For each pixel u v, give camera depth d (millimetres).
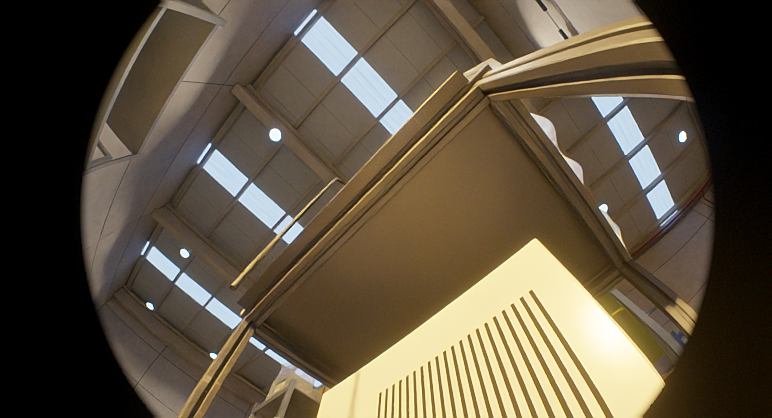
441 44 8369
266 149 9623
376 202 549
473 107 485
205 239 10553
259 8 5960
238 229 10762
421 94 8921
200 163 9575
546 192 576
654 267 9525
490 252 629
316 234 605
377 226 610
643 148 9370
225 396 12619
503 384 189
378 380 301
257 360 13416
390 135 9402
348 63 8398
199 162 9563
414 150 511
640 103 8758
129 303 11505
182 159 8667
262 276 647
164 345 11933
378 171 553
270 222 10677
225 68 6846
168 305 12336
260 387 14218
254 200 10361
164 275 11693
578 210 547
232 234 10847
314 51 8520
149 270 11630
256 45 7169
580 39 208
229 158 9746
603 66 173
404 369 283
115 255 8897
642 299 9110
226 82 7425
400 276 655
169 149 7507
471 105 489
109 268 9026
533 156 535
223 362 556
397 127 9348
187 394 11238
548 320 198
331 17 8115
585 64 189
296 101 9040
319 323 711
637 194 9954
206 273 11564
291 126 8995
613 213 10273
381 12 8058
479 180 569
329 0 7736
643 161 9545
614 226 659
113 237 7916
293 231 10798
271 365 13509
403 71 8679
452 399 211
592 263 637
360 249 631
